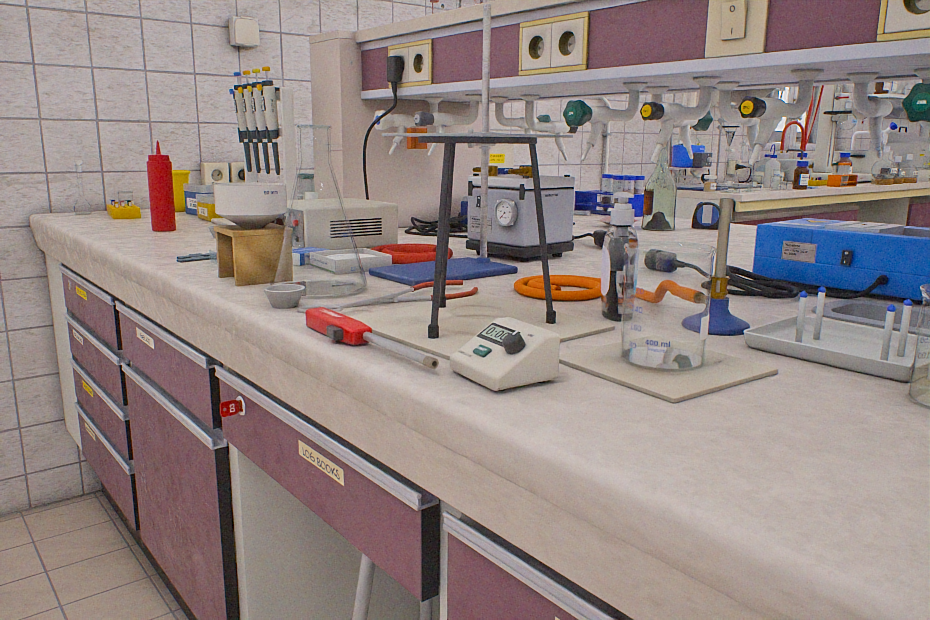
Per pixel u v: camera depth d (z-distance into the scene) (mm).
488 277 1179
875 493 455
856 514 429
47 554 2028
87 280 1806
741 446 525
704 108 1147
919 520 423
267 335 875
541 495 526
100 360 1741
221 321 991
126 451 1654
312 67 1771
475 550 642
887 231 1064
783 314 937
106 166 2232
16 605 1805
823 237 1070
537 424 563
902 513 431
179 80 2316
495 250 1361
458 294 1010
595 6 1152
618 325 873
